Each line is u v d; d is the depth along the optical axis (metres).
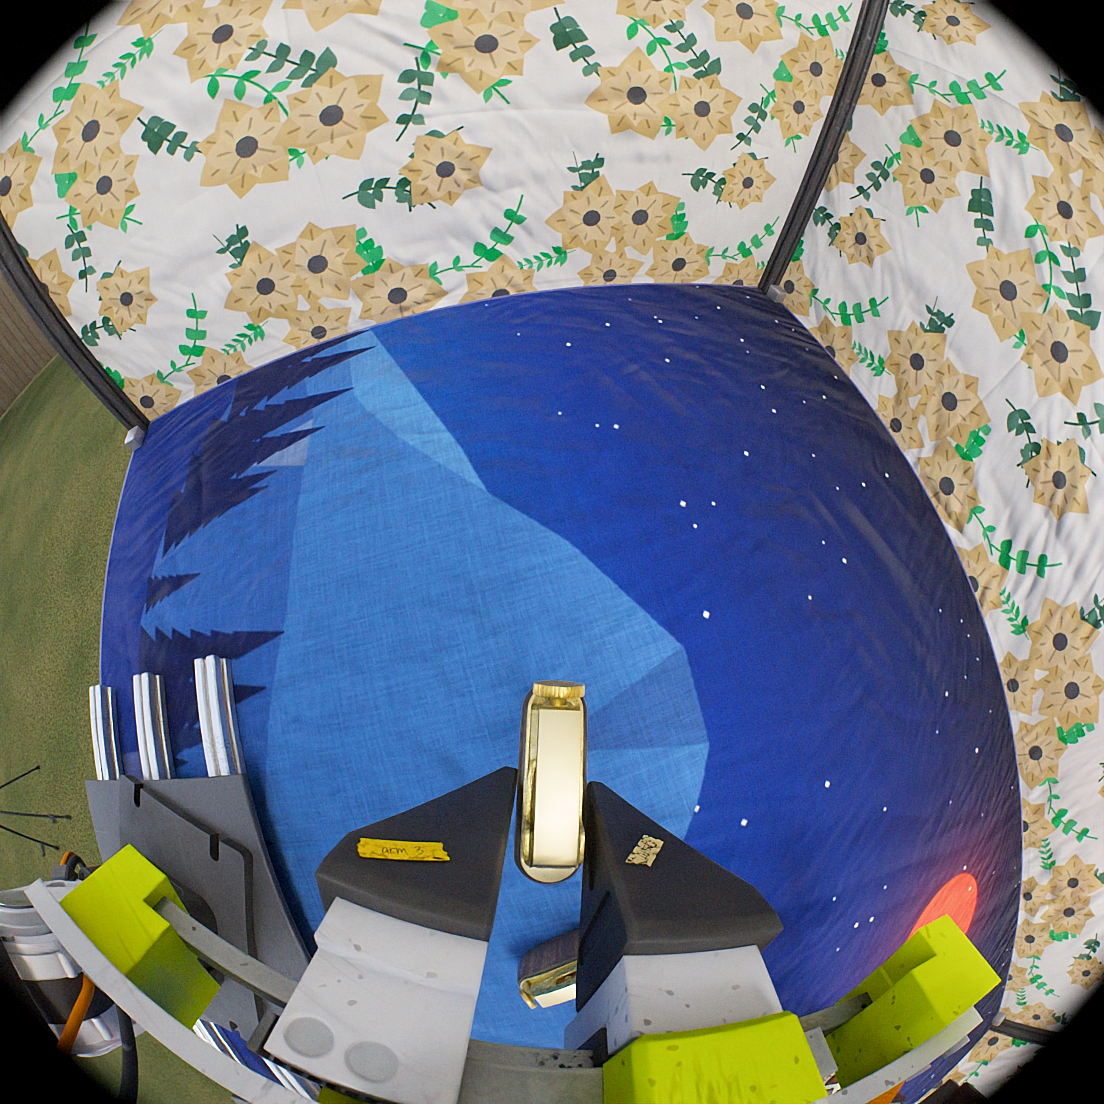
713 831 0.186
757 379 0.335
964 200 0.120
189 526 0.245
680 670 0.226
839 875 0.166
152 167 0.093
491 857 0.053
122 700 0.182
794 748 0.206
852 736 0.208
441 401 0.300
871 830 0.178
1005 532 0.211
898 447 0.322
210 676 0.185
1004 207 0.085
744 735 0.210
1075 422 0.110
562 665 0.225
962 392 0.224
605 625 0.235
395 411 0.294
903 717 0.211
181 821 0.132
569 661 0.226
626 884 0.050
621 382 0.317
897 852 0.167
